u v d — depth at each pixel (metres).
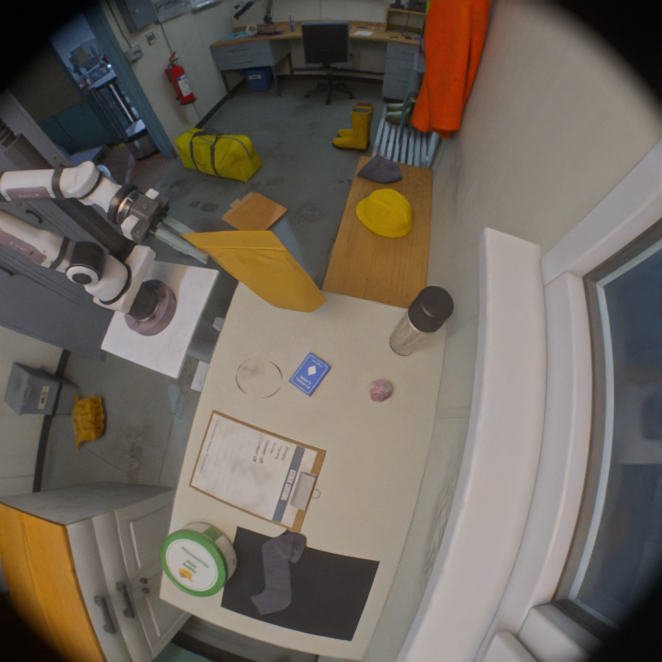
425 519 0.501
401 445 0.627
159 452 1.326
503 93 0.412
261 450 0.632
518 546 0.211
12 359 1.051
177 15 1.144
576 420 0.202
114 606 0.552
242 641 0.973
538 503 0.211
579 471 0.187
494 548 0.214
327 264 1.612
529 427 0.250
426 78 0.655
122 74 1.135
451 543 0.223
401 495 0.591
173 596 0.509
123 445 1.338
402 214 1.046
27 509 0.559
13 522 0.500
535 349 0.275
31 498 0.685
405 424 0.641
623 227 0.159
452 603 0.197
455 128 0.736
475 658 0.163
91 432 1.214
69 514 0.630
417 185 1.234
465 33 0.434
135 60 1.122
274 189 1.831
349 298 0.743
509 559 0.207
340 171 1.862
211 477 0.614
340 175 1.848
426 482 0.571
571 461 0.191
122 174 2.110
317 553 0.552
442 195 0.996
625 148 0.137
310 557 0.549
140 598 0.690
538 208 0.321
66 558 0.482
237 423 0.653
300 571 0.537
